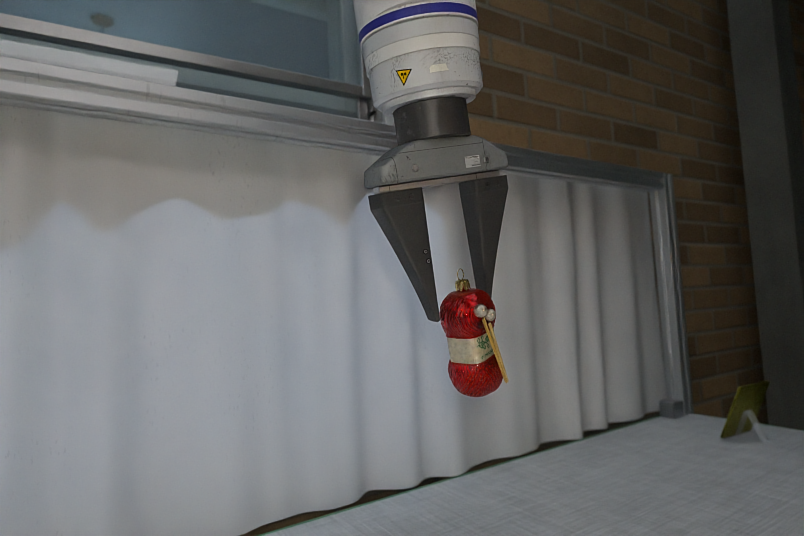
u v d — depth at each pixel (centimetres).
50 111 59.8
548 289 105.4
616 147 137.2
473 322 41.7
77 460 58.5
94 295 60.0
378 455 80.8
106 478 58.9
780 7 152.9
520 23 121.7
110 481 59.2
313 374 74.8
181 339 66.2
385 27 38.3
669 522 64.1
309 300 75.6
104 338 60.0
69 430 58.7
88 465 58.4
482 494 76.2
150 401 63.8
